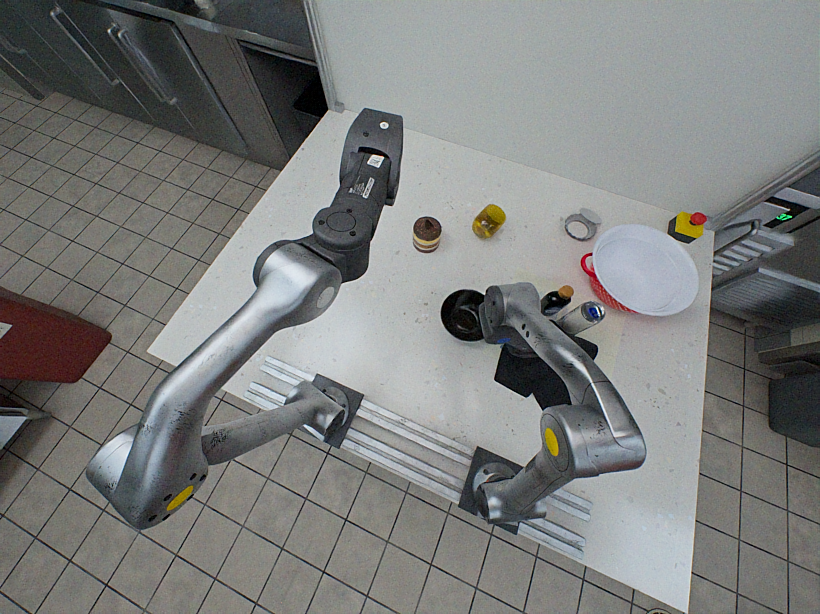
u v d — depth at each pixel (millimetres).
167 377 247
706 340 829
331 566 1270
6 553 1277
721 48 626
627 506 685
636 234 834
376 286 885
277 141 1729
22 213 1926
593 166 962
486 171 1046
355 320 846
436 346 820
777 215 945
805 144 704
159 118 1951
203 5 1190
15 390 1525
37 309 1287
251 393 734
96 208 1941
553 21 697
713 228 952
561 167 1010
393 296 873
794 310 1324
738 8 571
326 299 316
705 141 781
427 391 777
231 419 1480
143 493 236
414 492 1370
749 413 1498
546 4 676
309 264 291
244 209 1941
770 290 1286
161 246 1838
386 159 421
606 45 696
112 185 2010
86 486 1371
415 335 831
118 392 1524
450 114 1003
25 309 1235
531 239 946
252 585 1245
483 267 909
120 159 2096
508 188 1019
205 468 289
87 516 1329
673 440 736
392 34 859
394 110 1075
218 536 1306
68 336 1417
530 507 520
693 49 644
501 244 938
